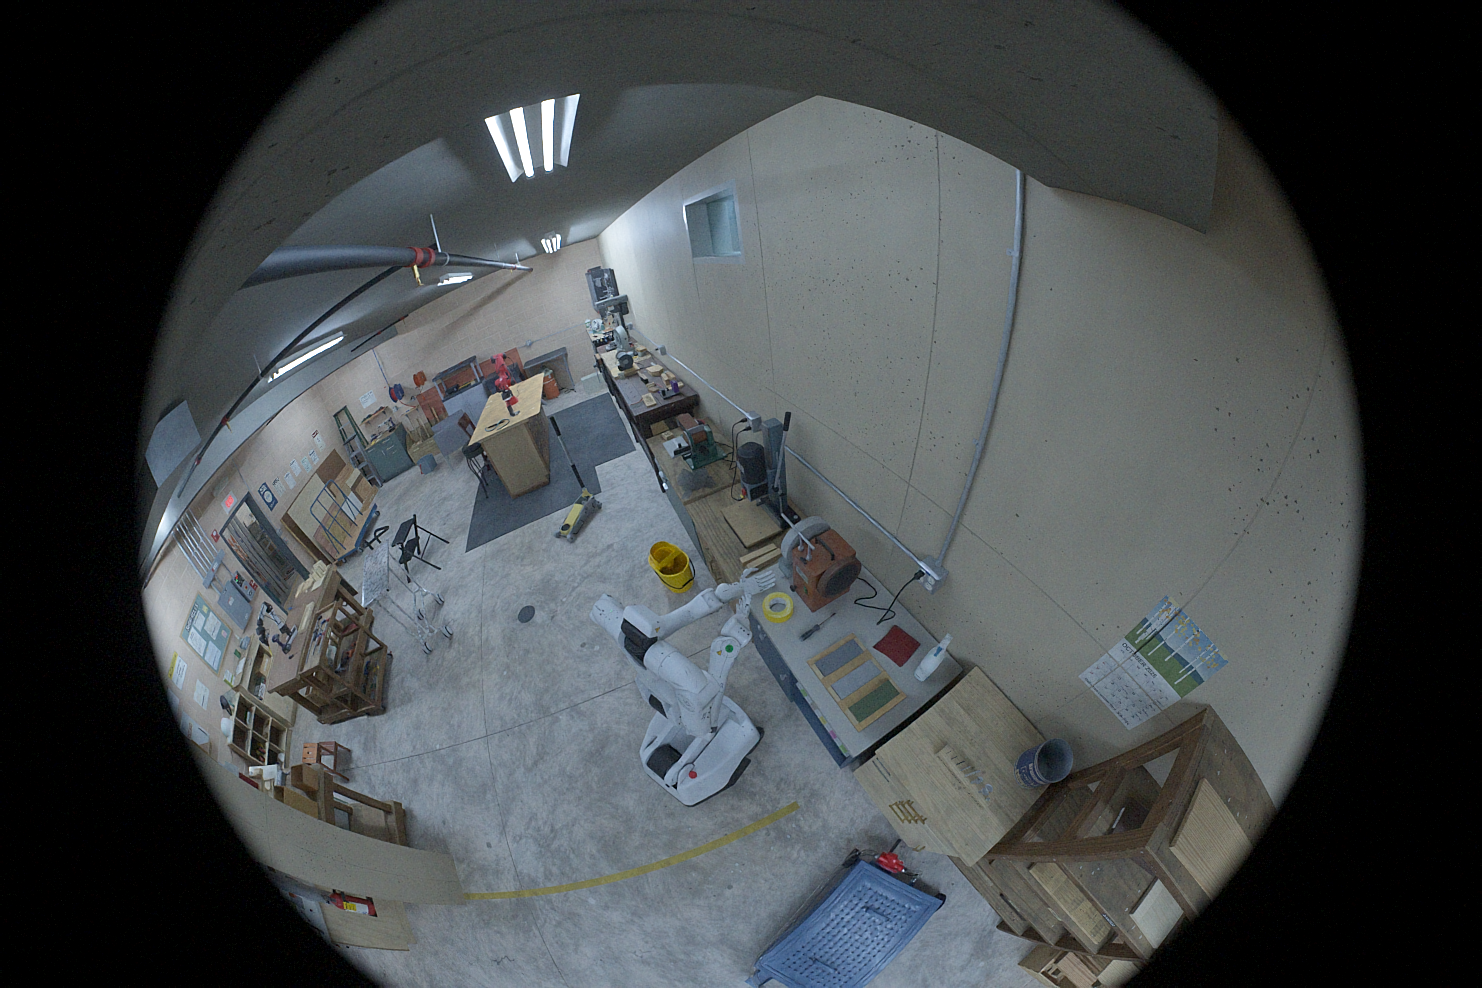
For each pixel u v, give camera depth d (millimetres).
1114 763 520
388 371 4524
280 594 2568
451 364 5272
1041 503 748
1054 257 466
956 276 713
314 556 2902
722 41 107
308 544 2827
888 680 1242
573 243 5132
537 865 1154
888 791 1122
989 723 966
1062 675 772
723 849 1341
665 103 655
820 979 586
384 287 1462
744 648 2335
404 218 679
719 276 1868
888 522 1425
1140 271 310
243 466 1549
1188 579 374
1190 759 213
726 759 1479
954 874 999
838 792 1540
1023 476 778
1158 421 396
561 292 5720
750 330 1830
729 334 2087
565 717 1984
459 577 3040
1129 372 426
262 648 1226
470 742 1754
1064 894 342
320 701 1446
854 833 1337
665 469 2641
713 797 1588
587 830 1397
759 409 2149
